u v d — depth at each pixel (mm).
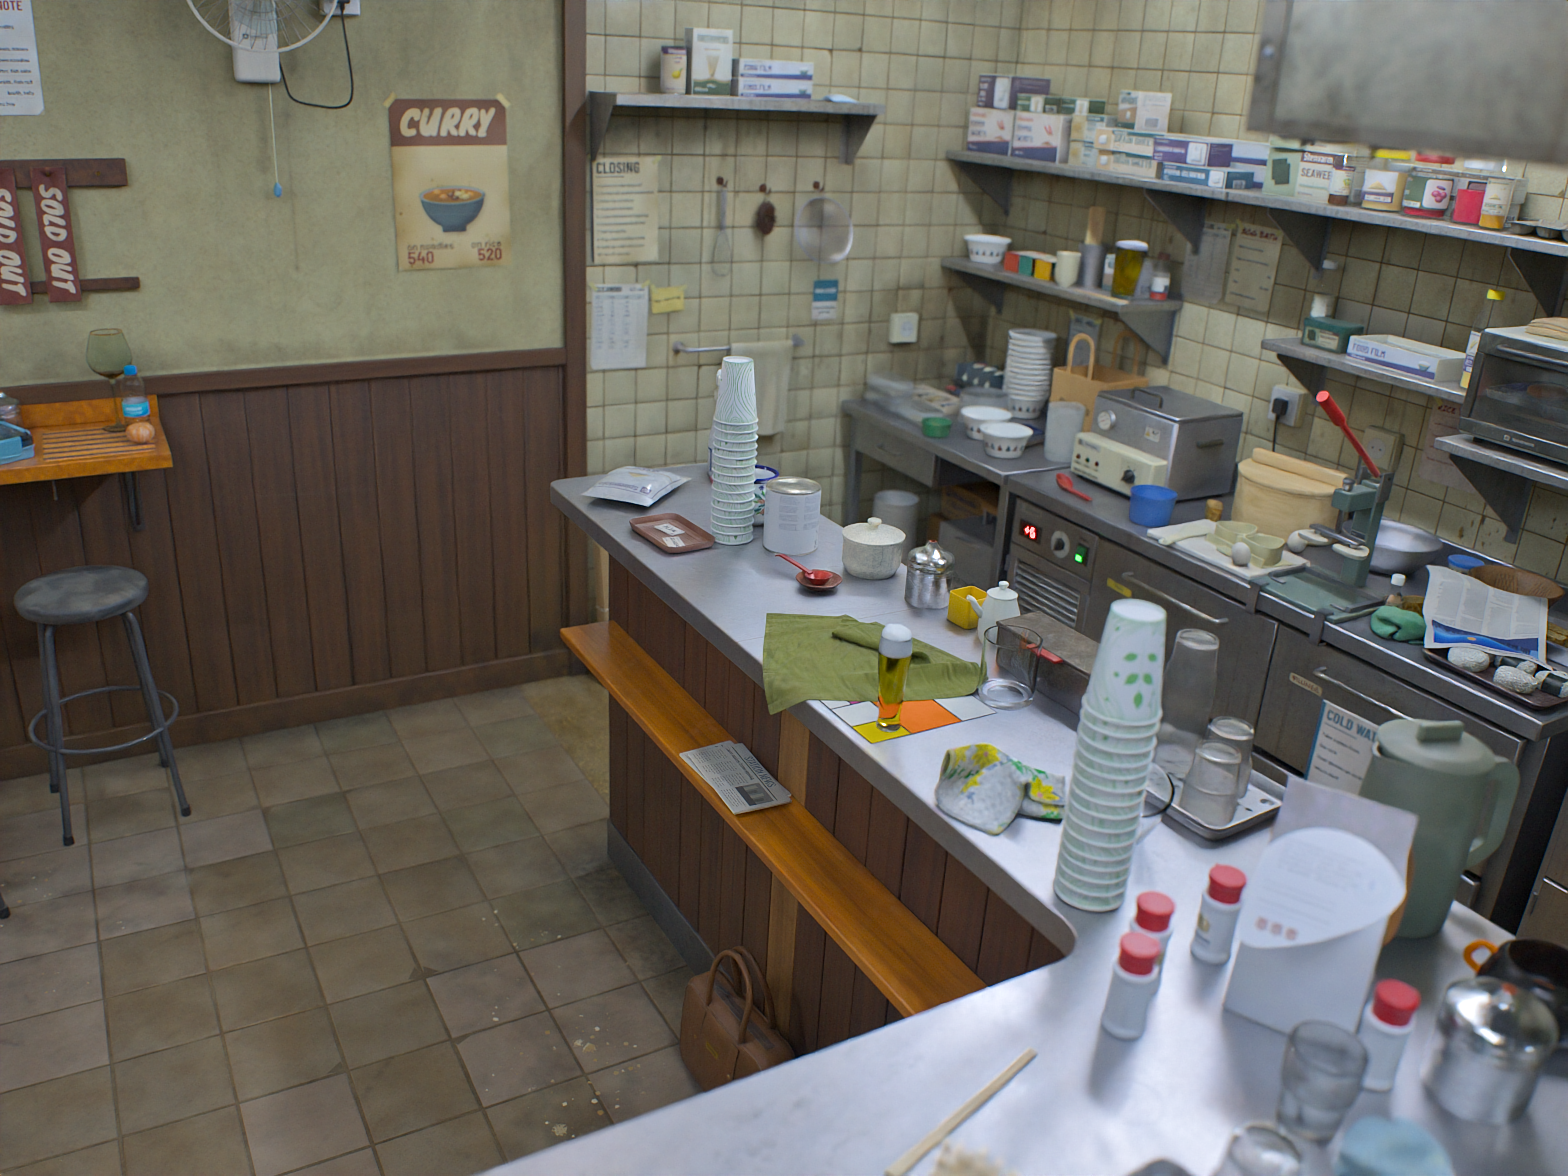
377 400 3301
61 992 2465
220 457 3154
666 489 2512
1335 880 1121
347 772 3300
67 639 3124
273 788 3207
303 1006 2480
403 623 3566
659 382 3692
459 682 3708
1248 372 3307
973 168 3917
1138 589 3021
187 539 3185
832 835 2016
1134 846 1332
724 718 2317
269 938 2664
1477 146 816
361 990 2534
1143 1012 1147
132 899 2753
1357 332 2878
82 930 2644
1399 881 1097
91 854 2900
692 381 3744
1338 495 2567
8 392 2844
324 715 3534
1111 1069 1119
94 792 3138
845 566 2197
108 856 2894
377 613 3516
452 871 2928
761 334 3801
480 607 3668
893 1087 1087
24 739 3156
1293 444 3217
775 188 3648
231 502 3208
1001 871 1407
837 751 1693
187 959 2585
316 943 2661
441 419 3407
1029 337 3793
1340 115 904
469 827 3099
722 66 3345
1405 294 2875
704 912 2544
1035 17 3792
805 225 3719
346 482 3339
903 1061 1117
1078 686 1737
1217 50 3227
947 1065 1115
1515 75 787
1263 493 2951
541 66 3196
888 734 1672
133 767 3257
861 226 3837
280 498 3267
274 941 2656
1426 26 834
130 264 2894
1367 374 2753
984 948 1693
